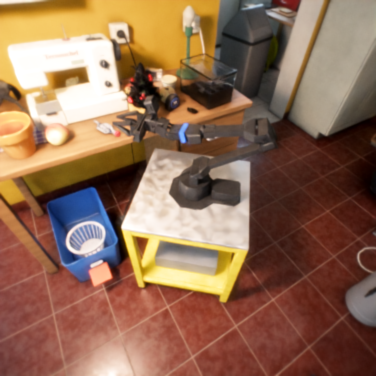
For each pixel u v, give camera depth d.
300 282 1.450
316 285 1.444
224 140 1.423
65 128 0.979
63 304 1.306
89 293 1.349
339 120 2.227
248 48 2.343
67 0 1.107
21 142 0.875
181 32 1.463
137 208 1.006
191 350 1.199
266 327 1.283
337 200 1.890
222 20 3.631
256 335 1.256
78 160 1.665
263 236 1.645
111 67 1.064
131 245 1.035
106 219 1.470
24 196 1.507
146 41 1.394
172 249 1.275
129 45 1.362
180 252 1.267
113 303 1.322
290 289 1.420
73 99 1.094
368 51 1.782
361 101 2.207
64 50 0.951
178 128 0.860
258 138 0.785
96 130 1.077
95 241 1.429
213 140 1.372
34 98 1.080
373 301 1.205
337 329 1.294
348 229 1.719
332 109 2.158
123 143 1.055
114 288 1.374
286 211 1.794
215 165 0.937
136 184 1.893
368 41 1.759
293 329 1.283
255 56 2.449
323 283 1.454
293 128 2.503
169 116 1.178
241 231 0.959
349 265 1.538
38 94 1.106
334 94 2.098
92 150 0.999
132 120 0.906
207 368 1.155
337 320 1.323
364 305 1.261
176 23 1.415
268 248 1.587
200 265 1.229
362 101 2.217
